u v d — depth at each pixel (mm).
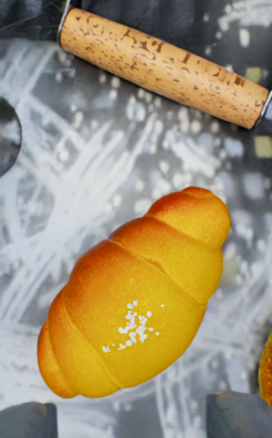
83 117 234
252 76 234
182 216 194
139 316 176
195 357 224
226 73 209
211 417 86
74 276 194
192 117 233
